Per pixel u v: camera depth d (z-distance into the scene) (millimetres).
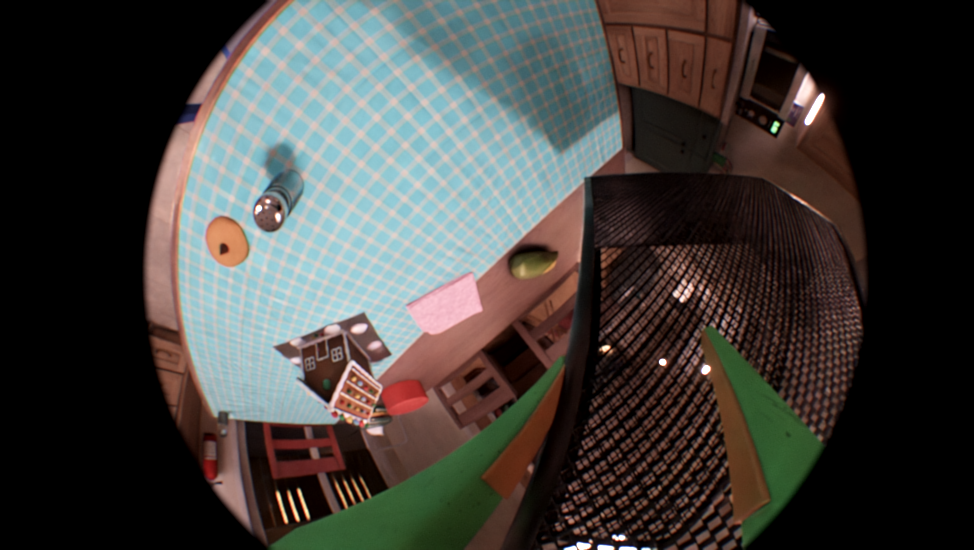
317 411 427
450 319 506
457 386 1903
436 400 1667
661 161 1349
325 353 281
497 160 298
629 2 273
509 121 257
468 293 476
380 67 116
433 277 392
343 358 288
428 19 94
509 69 190
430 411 1648
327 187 175
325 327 289
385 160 204
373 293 326
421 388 646
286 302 209
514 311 706
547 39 165
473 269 444
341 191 191
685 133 895
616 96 299
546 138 311
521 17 126
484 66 174
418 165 236
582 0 110
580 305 84
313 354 269
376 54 101
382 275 316
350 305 307
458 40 131
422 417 1656
